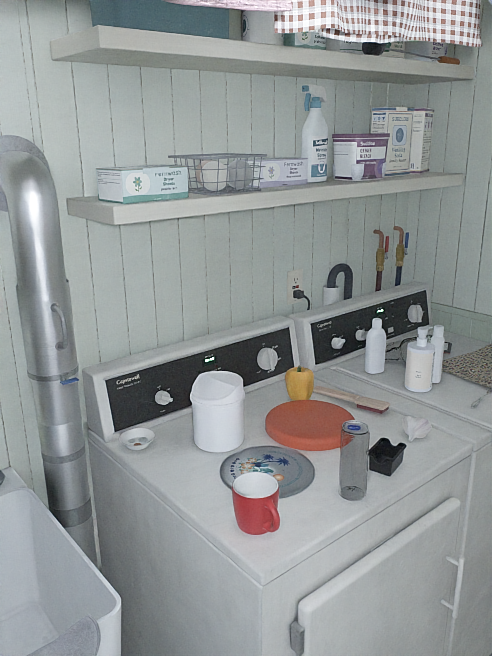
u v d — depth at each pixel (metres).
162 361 1.533
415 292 2.169
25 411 1.447
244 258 1.785
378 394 1.688
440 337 1.688
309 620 1.076
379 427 1.499
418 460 1.346
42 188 1.202
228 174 1.432
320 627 1.103
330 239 2.015
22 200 1.190
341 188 1.635
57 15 1.279
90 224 1.441
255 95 1.668
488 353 1.902
